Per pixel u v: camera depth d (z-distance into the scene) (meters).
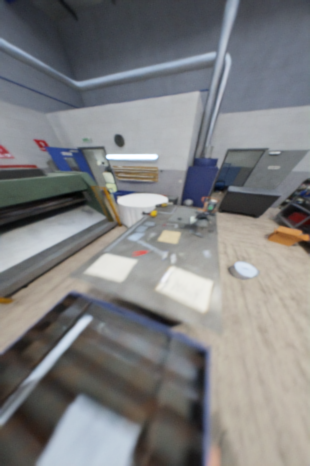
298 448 0.633
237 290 1.411
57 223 1.953
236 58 3.368
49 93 4.230
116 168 3.365
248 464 0.598
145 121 2.366
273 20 2.851
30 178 1.366
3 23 3.081
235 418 0.705
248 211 3.154
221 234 2.504
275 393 0.783
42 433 0.368
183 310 0.562
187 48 3.482
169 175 3.080
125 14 3.371
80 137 3.029
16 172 1.307
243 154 4.955
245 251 2.033
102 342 0.527
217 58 2.010
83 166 3.540
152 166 3.034
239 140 2.973
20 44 3.400
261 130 2.729
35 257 1.587
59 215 2.046
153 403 0.415
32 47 3.601
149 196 2.803
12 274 1.419
